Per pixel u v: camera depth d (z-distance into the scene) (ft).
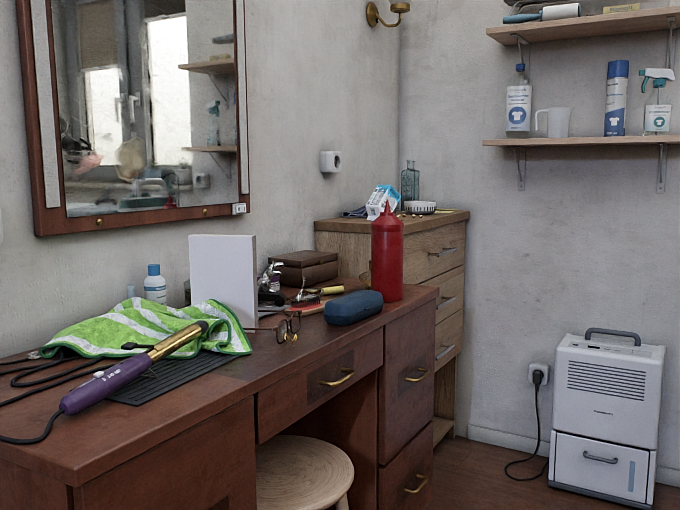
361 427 4.534
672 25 5.848
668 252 6.331
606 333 6.445
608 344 6.377
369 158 7.024
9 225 3.344
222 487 2.867
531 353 7.201
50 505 2.251
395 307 4.472
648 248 6.420
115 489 2.309
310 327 3.935
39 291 3.528
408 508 4.981
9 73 3.284
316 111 5.971
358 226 5.816
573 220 6.763
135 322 3.564
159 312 3.653
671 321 6.403
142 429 2.430
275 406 3.203
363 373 4.083
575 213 6.742
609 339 6.739
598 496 6.286
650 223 6.379
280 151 5.496
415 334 4.844
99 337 3.423
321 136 6.084
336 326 3.956
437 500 6.327
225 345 3.485
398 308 4.472
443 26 7.211
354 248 5.890
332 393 3.730
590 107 6.522
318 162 6.069
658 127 5.812
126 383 2.795
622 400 6.042
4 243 3.327
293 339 3.528
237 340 3.513
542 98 6.756
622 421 6.068
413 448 4.983
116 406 2.663
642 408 5.958
